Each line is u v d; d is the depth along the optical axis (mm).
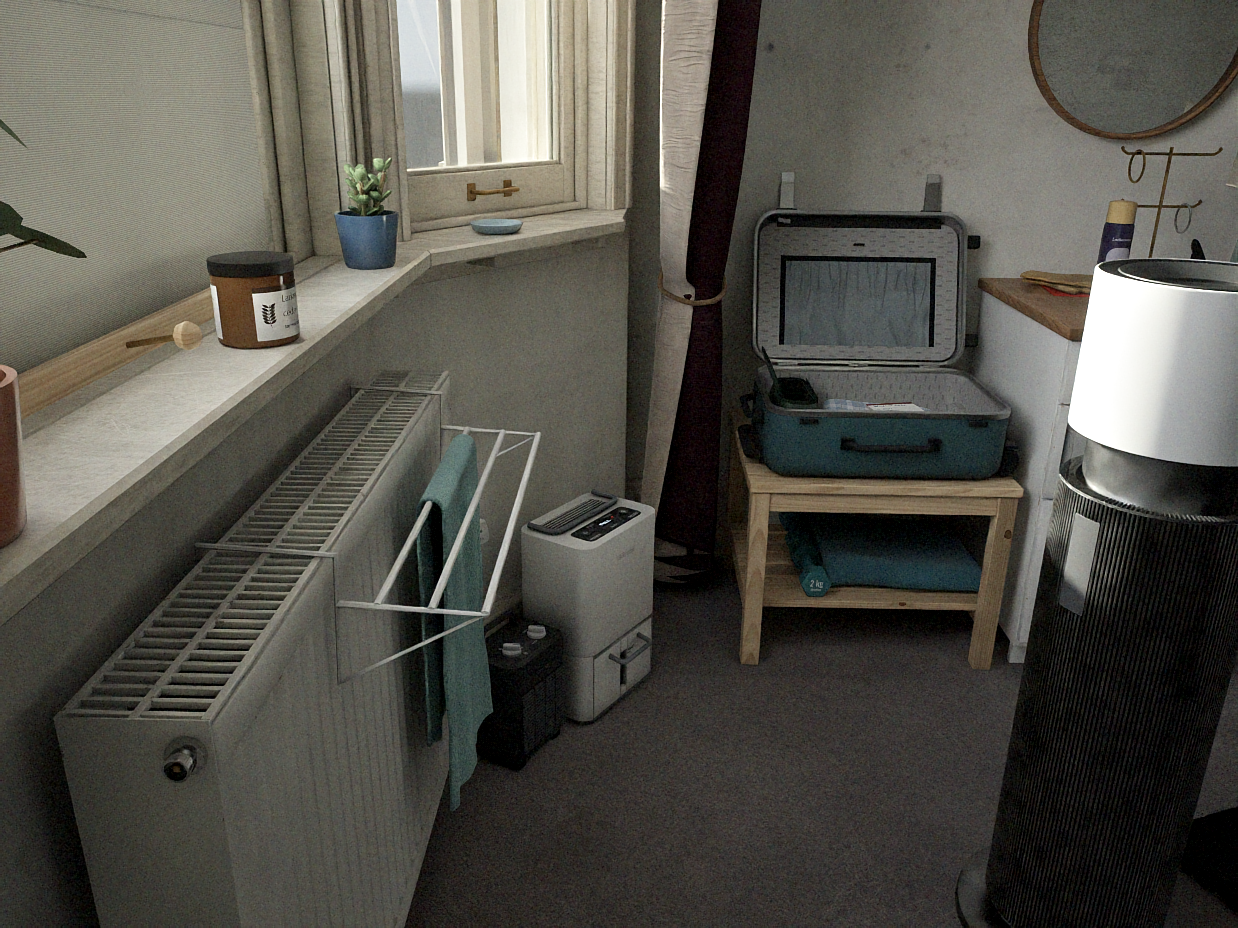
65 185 776
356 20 1423
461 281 1728
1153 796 1263
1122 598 1191
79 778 693
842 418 1962
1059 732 1294
